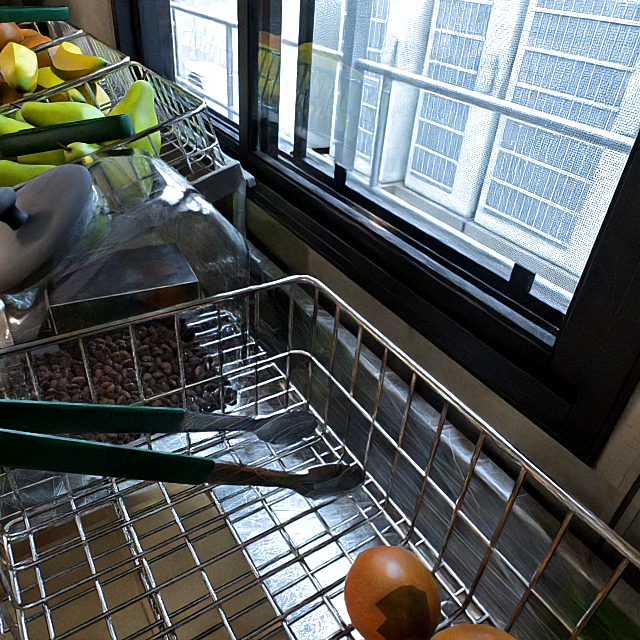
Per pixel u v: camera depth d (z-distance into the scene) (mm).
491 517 428
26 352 318
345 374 568
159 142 625
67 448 265
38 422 282
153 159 626
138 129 597
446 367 492
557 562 381
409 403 343
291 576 500
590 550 378
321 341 595
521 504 405
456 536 475
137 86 600
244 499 566
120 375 488
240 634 419
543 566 278
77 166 384
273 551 519
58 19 942
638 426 347
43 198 376
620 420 357
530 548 400
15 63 680
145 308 748
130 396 475
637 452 352
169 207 548
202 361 520
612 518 381
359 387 551
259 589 451
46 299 786
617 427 360
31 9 912
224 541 484
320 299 658
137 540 375
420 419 476
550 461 416
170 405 470
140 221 538
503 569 432
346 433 426
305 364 644
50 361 504
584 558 371
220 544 482
